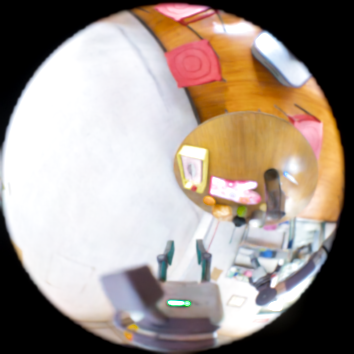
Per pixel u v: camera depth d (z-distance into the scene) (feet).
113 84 1.007
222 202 2.205
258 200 1.378
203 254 0.363
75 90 0.571
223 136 1.078
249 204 1.695
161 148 2.135
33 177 0.368
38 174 0.444
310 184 0.458
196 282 0.198
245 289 2.215
